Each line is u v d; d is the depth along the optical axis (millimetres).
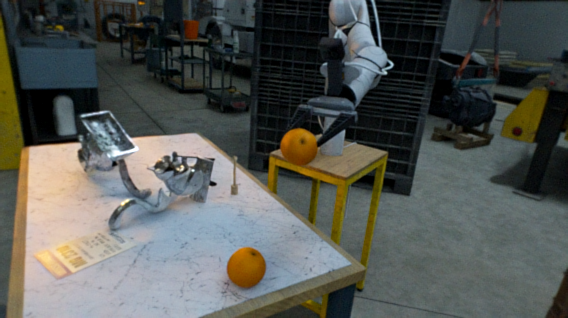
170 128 4429
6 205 2513
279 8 2950
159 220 871
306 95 3124
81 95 4219
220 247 789
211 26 10098
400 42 2829
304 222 919
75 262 704
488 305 1953
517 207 3113
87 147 1016
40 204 898
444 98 4501
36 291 631
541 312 1937
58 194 951
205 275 701
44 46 3697
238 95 5571
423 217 2814
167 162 857
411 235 2553
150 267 710
